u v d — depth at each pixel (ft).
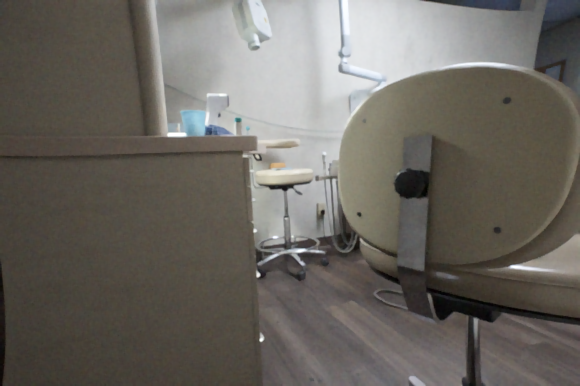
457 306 1.966
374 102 1.871
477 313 1.901
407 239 1.670
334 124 9.205
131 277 2.557
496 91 1.429
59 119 2.363
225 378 2.941
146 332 2.639
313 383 3.831
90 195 2.397
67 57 2.354
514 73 1.392
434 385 3.726
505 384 3.770
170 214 2.625
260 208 8.569
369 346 4.511
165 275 2.654
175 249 2.666
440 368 4.004
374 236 1.860
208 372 2.873
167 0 7.276
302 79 8.698
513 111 1.391
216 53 7.778
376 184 1.853
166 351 2.715
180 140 2.563
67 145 2.281
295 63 8.579
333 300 5.978
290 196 8.878
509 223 1.399
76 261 2.403
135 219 2.529
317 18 8.705
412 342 4.561
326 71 8.953
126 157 2.465
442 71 1.583
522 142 1.372
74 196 2.360
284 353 4.440
